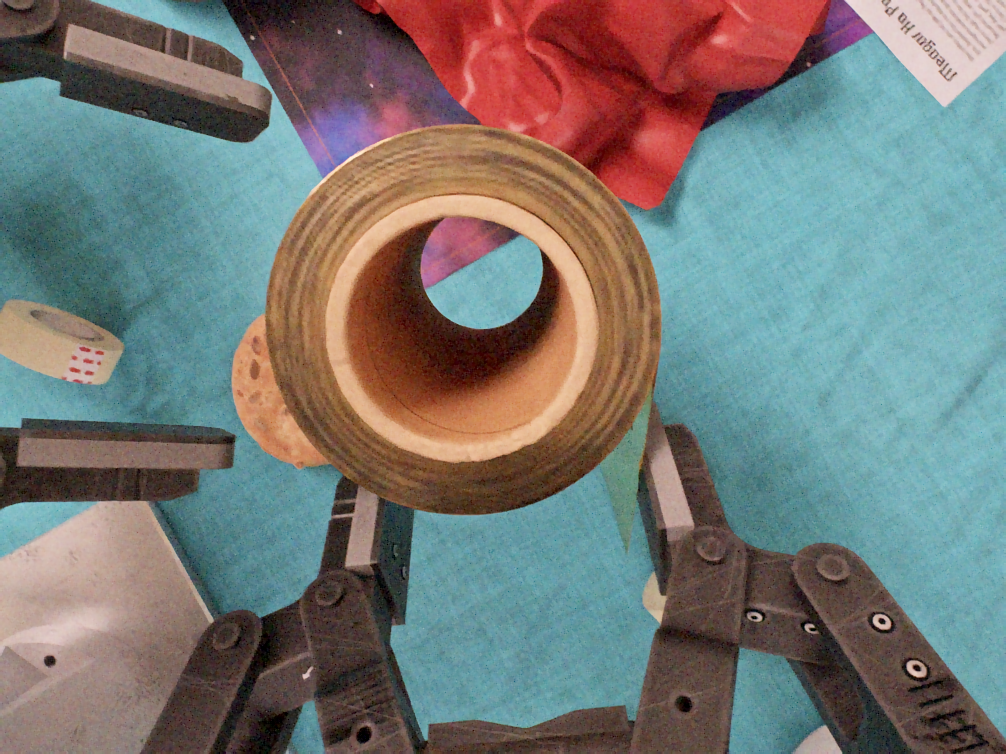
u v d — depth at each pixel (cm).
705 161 36.8
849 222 36.6
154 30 13.7
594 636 37.8
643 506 15.3
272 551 38.3
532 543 37.7
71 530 37.5
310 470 38.1
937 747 9.5
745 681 37.5
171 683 37.6
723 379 37.1
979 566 36.9
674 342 37.1
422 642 38.1
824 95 36.5
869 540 37.1
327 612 12.8
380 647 12.1
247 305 37.9
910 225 36.5
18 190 38.2
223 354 38.1
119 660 36.2
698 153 36.8
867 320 36.7
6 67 13.6
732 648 10.6
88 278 38.2
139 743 34.5
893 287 36.6
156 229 38.0
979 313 36.5
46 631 36.8
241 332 38.0
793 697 37.4
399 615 14.8
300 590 38.3
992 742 9.5
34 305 35.9
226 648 12.5
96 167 38.0
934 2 36.0
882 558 37.1
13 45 12.4
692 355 37.1
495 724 10.9
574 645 37.8
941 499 36.9
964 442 36.7
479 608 37.9
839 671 12.4
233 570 38.4
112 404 38.4
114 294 38.2
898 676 10.3
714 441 37.2
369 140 37.3
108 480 13.4
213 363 38.1
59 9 12.8
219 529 38.4
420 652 38.1
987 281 36.5
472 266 37.4
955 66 36.1
